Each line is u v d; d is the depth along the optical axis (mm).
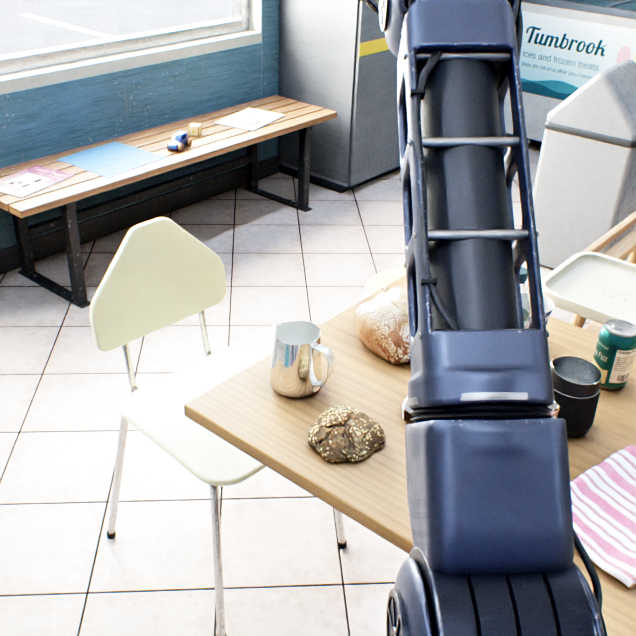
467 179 620
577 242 3309
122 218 3598
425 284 588
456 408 559
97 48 3284
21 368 2656
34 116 3090
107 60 3262
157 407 1769
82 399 2523
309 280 3275
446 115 640
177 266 1837
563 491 548
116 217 3569
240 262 3391
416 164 617
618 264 1773
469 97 640
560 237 3346
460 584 533
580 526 1081
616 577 1017
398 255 3510
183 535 2046
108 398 2533
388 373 1410
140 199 3518
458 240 608
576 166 3184
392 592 577
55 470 2237
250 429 1260
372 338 1435
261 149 4174
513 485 544
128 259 1736
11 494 2149
